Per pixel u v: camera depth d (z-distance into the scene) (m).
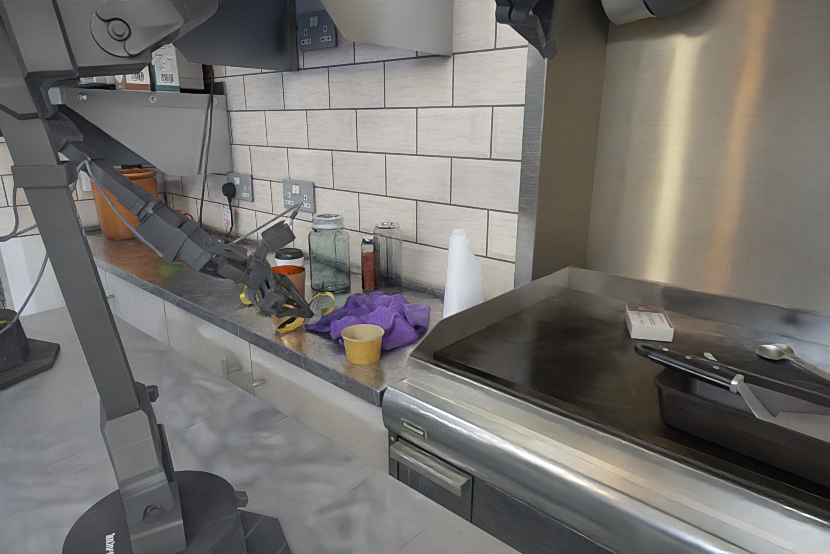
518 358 0.828
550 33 0.534
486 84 1.041
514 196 1.052
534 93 0.977
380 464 0.869
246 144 1.669
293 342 0.973
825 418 0.596
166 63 1.535
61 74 0.284
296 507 0.549
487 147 1.072
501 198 1.073
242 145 1.686
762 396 0.657
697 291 0.999
